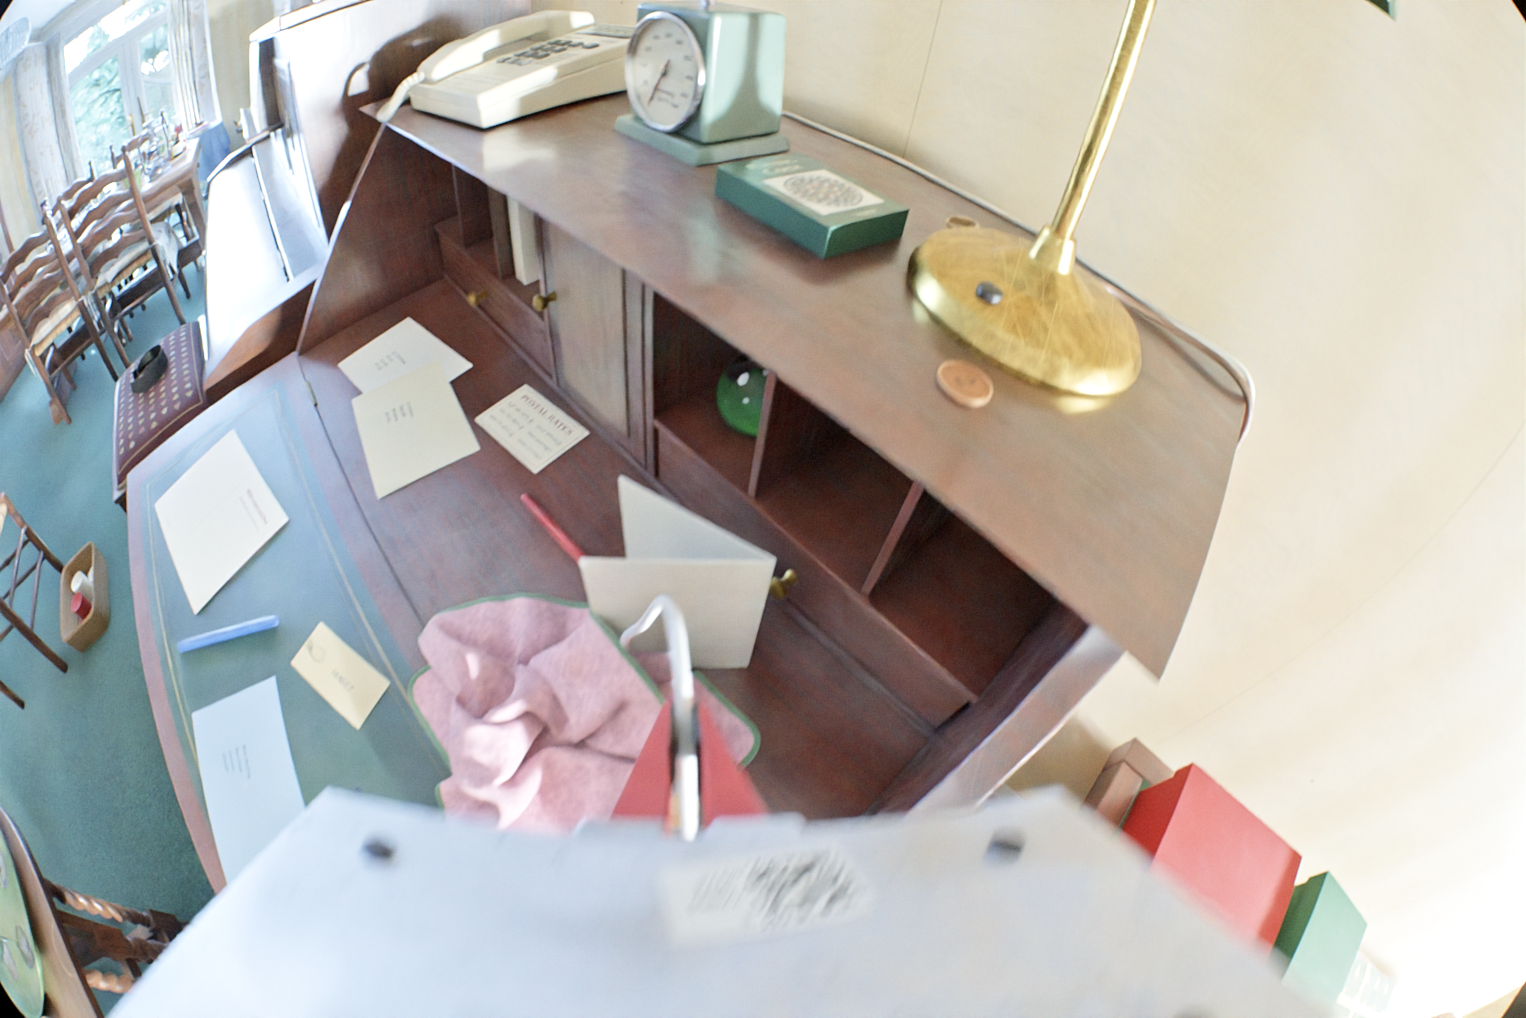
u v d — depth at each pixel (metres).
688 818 0.188
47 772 0.554
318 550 0.450
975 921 0.063
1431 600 0.231
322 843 0.065
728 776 0.135
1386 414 0.233
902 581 0.409
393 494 0.500
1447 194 0.122
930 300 0.262
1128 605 0.181
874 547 0.423
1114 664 0.204
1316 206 0.216
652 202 0.310
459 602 0.447
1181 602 0.184
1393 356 0.213
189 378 0.881
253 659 0.374
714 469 0.449
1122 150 0.304
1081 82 0.294
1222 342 0.322
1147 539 0.201
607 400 0.515
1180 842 0.357
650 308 0.395
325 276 0.570
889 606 0.395
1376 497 0.260
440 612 0.429
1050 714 0.216
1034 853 0.077
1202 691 0.464
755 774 0.399
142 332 1.708
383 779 0.347
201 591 0.393
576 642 0.376
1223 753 0.466
